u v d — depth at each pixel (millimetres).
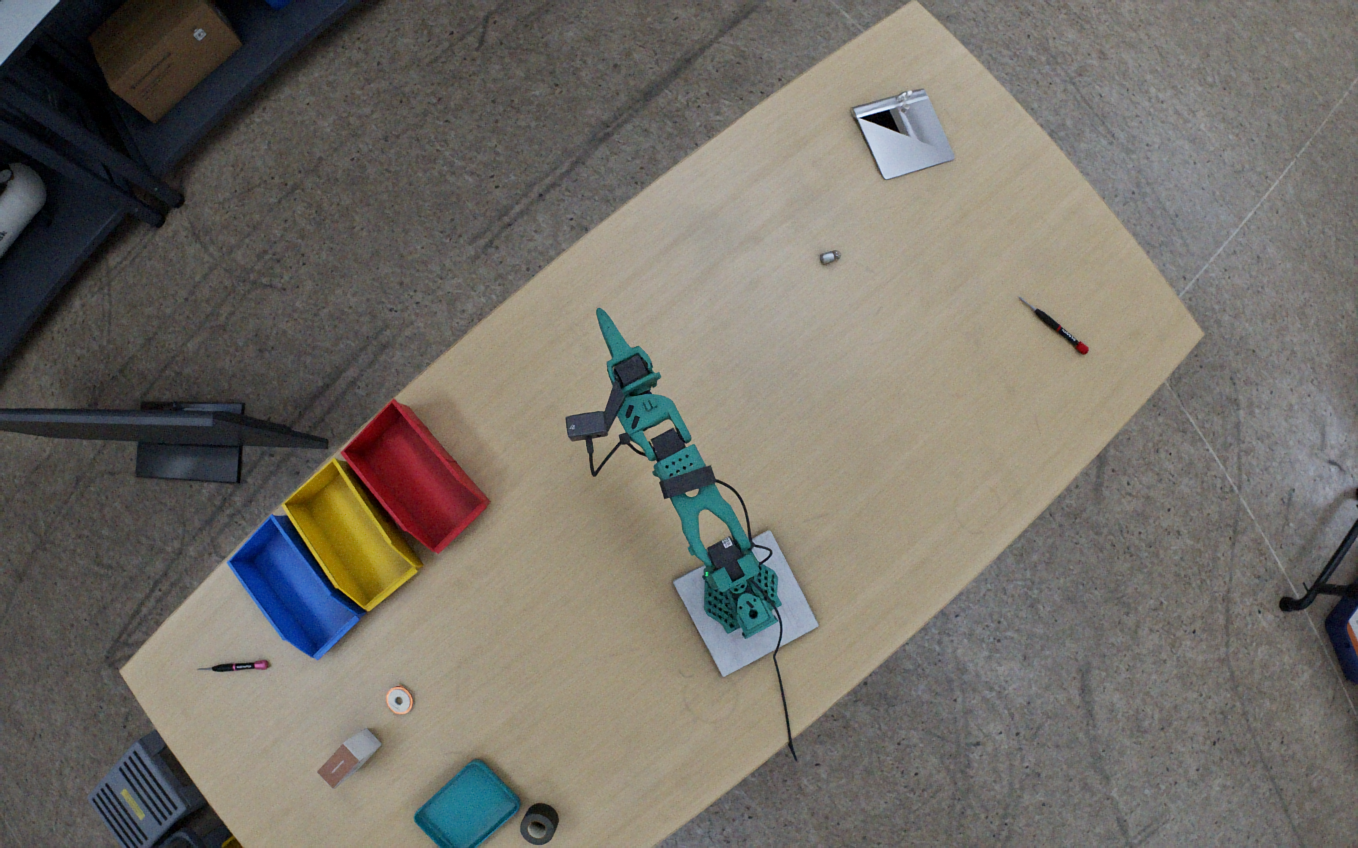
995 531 1164
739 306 1187
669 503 1167
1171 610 1903
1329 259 1977
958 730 1885
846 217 1197
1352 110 2020
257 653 1151
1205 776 1867
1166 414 1940
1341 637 1817
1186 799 1863
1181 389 1945
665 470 905
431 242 1973
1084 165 1990
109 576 1911
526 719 1145
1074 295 1189
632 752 1142
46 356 1957
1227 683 1887
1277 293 1967
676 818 1134
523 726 1144
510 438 1174
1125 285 1191
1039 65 2012
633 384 896
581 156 1988
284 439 1632
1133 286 1191
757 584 1080
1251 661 1890
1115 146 1995
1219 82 2017
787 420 1175
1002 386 1179
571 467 1171
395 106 2002
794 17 2018
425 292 1963
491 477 1170
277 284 1967
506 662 1151
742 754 1141
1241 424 1939
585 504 1167
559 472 1171
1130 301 1189
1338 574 1906
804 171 1203
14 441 1939
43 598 1905
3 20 1098
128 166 1689
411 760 1140
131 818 1641
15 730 1874
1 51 1092
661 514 1166
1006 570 1913
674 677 1150
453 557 1162
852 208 1198
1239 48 2029
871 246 1194
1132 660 1894
